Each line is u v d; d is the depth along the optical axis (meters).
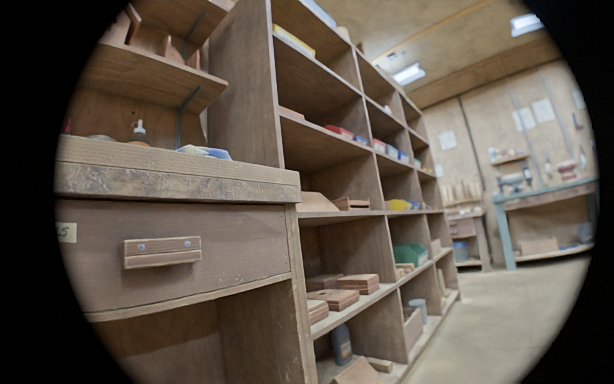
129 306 0.273
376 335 1.074
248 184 0.442
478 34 2.679
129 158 0.298
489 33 2.658
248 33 0.821
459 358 1.078
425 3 2.215
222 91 0.908
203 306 0.808
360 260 1.158
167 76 0.700
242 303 0.728
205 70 1.025
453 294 1.829
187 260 0.318
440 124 3.614
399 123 1.596
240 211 0.439
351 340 1.157
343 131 0.987
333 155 1.121
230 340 0.769
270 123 0.689
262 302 0.663
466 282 2.424
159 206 0.334
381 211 1.073
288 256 0.502
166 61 0.646
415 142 2.015
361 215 0.932
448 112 3.543
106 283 0.259
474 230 2.732
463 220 2.816
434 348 1.235
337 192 1.273
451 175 3.475
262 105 0.722
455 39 2.762
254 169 0.460
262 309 0.662
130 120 0.748
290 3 0.956
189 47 0.980
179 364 0.691
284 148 0.955
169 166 0.339
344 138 0.962
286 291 0.504
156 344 0.659
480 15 2.369
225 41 0.940
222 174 0.405
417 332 1.192
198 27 0.918
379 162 1.349
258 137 0.724
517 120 2.939
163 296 0.309
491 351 1.061
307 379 0.460
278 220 0.503
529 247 2.424
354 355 1.134
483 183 3.162
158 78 0.699
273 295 0.531
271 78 0.703
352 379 0.815
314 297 0.845
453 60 3.178
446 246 2.003
